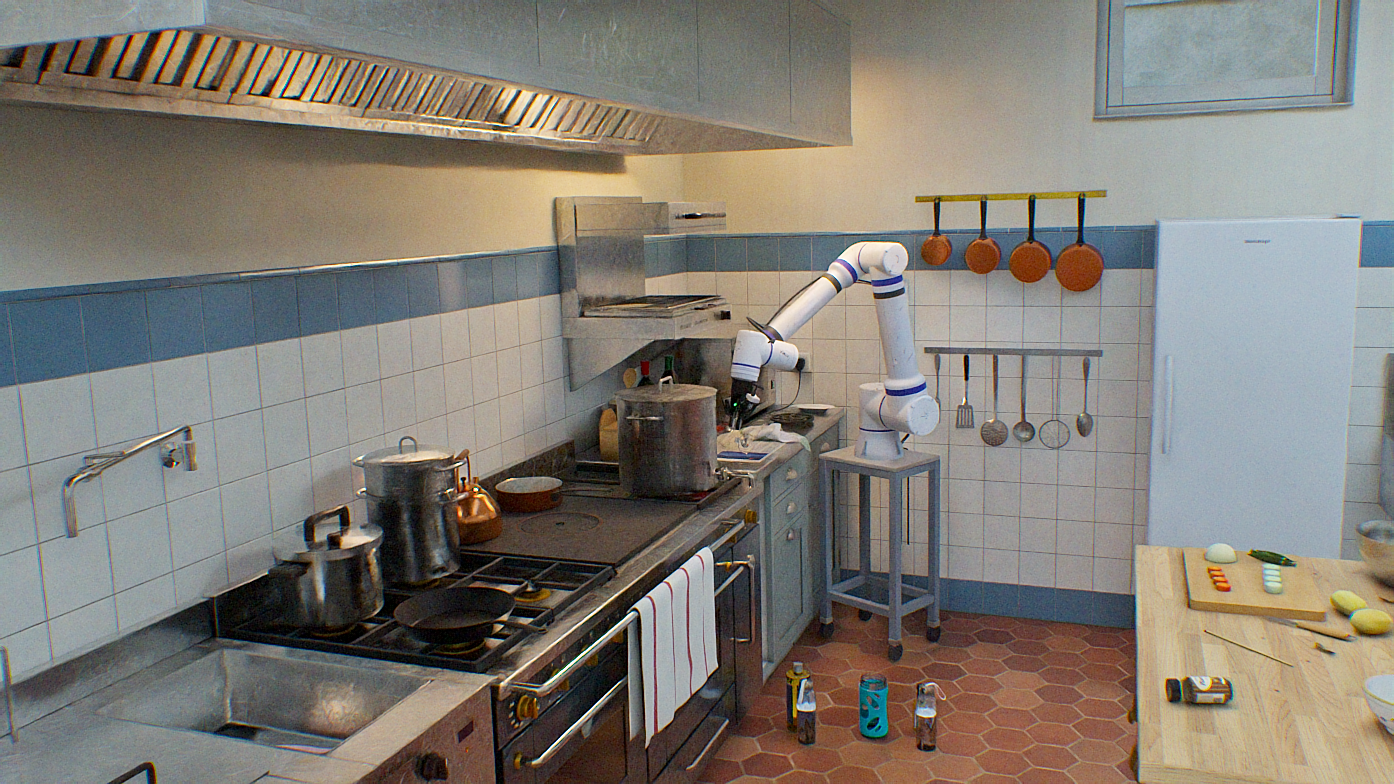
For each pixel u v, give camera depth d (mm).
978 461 4780
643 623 2611
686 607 2879
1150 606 2432
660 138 4399
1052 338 4595
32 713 2014
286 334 2681
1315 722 1878
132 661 2216
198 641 2374
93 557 2194
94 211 2179
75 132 2134
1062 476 4666
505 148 3607
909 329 4188
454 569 2798
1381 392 4205
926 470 4412
